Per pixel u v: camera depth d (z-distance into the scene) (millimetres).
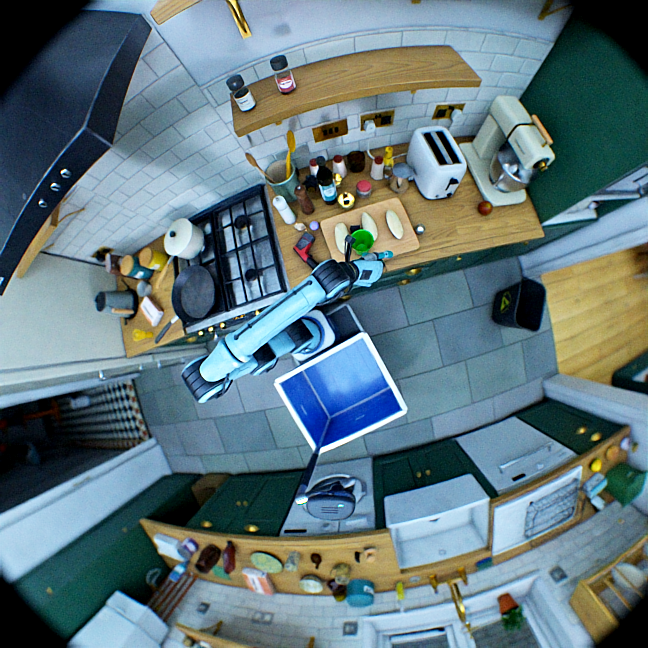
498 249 1104
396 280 1449
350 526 1045
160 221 909
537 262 1389
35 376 530
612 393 904
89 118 126
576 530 709
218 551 1011
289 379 1358
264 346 772
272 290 954
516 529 793
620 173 315
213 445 2007
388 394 1467
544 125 501
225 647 506
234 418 1962
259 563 991
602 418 925
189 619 720
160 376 2075
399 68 378
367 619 728
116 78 144
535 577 602
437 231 847
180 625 566
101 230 741
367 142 818
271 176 815
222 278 943
